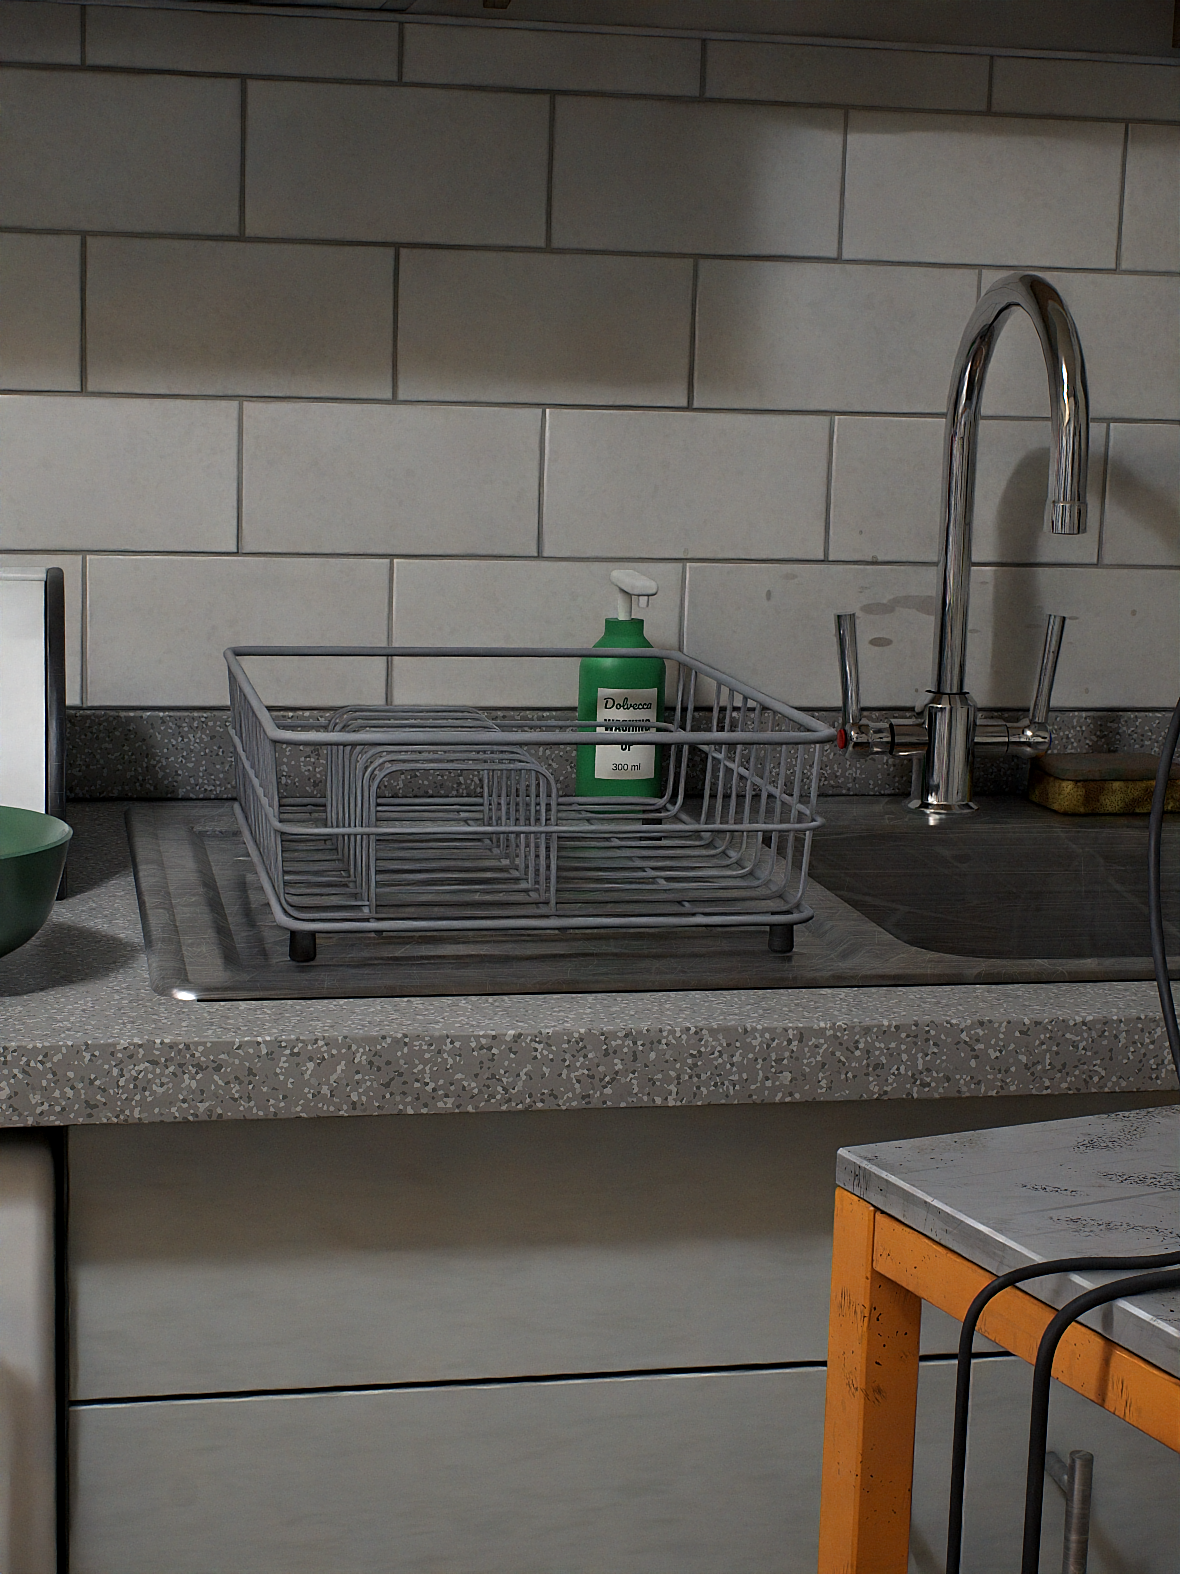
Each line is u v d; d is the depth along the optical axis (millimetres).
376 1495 1232
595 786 1701
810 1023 1195
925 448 1795
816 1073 1198
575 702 1774
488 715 1757
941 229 1771
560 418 1739
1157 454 1830
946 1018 1211
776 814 1399
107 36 1640
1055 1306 918
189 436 1692
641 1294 1242
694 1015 1202
